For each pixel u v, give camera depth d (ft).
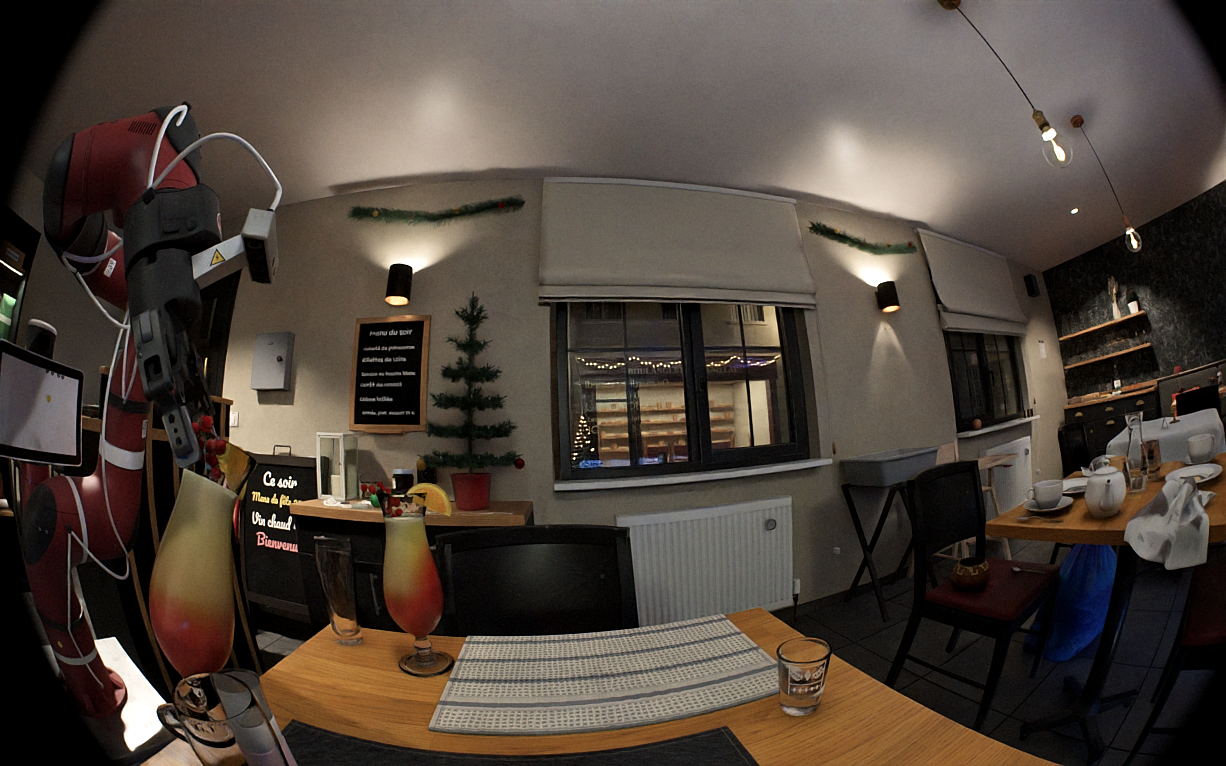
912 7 2.778
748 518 5.952
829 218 7.827
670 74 4.550
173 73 1.636
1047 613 2.261
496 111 4.949
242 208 5.247
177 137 0.454
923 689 2.983
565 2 3.278
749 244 7.056
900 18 3.018
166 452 2.055
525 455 5.855
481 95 4.577
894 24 3.145
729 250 6.956
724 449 6.665
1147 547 0.767
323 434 4.699
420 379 5.717
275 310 5.383
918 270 8.157
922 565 3.232
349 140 4.726
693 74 4.547
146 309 0.435
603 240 6.537
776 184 7.185
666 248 6.731
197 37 1.469
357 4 2.503
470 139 5.448
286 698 0.705
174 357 0.509
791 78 4.485
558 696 1.130
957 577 2.881
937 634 4.086
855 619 5.433
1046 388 8.866
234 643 2.294
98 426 1.117
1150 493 1.145
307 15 2.301
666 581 5.564
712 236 6.923
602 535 2.936
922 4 2.672
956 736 0.537
